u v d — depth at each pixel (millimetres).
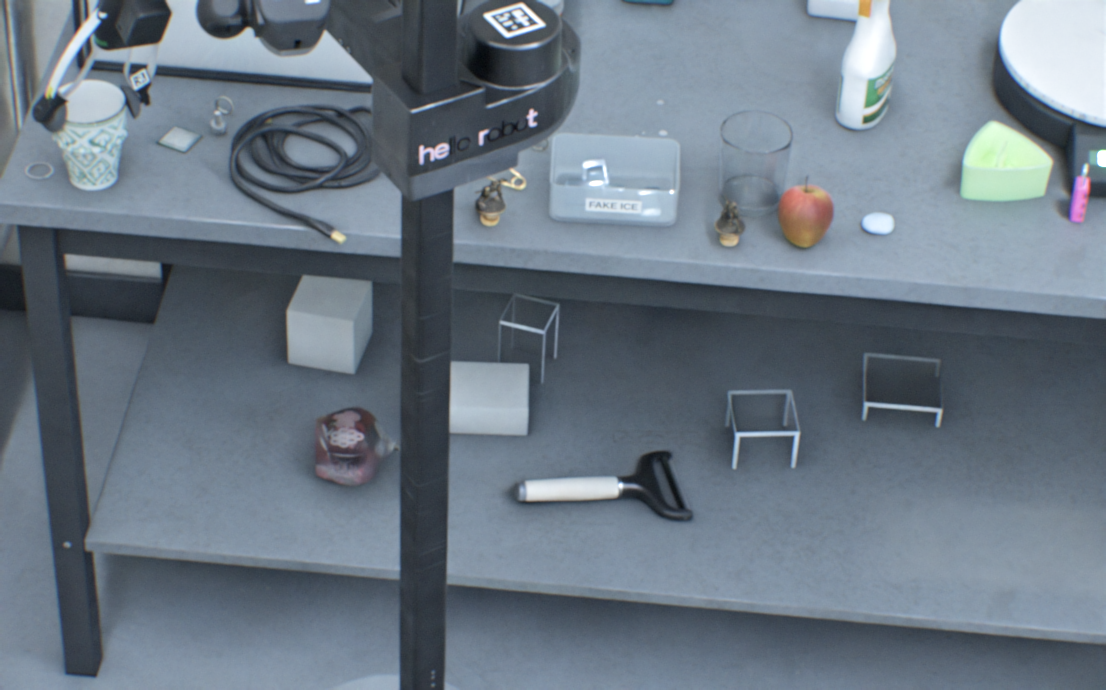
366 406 3536
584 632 3576
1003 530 3406
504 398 3491
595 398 3567
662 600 3304
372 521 3372
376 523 3370
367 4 2532
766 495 3437
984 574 3344
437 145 2374
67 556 3345
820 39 3293
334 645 3539
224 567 3641
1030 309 2950
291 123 3115
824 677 3531
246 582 3621
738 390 3591
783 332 3687
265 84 3171
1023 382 3627
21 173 3022
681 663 3540
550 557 3336
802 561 3349
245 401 3534
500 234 2972
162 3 2790
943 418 3564
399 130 2366
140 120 3108
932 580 3333
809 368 3631
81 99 2999
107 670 3490
